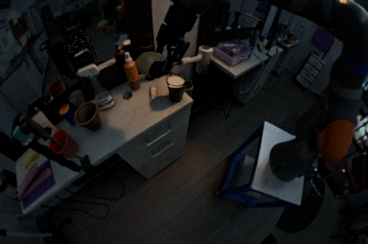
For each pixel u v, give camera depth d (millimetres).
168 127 677
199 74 915
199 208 1094
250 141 956
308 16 160
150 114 576
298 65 2284
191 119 1608
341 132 235
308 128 457
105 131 518
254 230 957
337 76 206
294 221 943
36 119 358
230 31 924
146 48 524
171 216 1042
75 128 512
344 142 229
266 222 992
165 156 979
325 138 302
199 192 1177
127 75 561
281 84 2178
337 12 97
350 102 190
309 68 1814
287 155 530
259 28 799
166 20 259
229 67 807
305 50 1940
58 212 856
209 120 1616
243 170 992
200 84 1242
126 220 978
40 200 304
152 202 1099
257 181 578
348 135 215
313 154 424
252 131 1568
